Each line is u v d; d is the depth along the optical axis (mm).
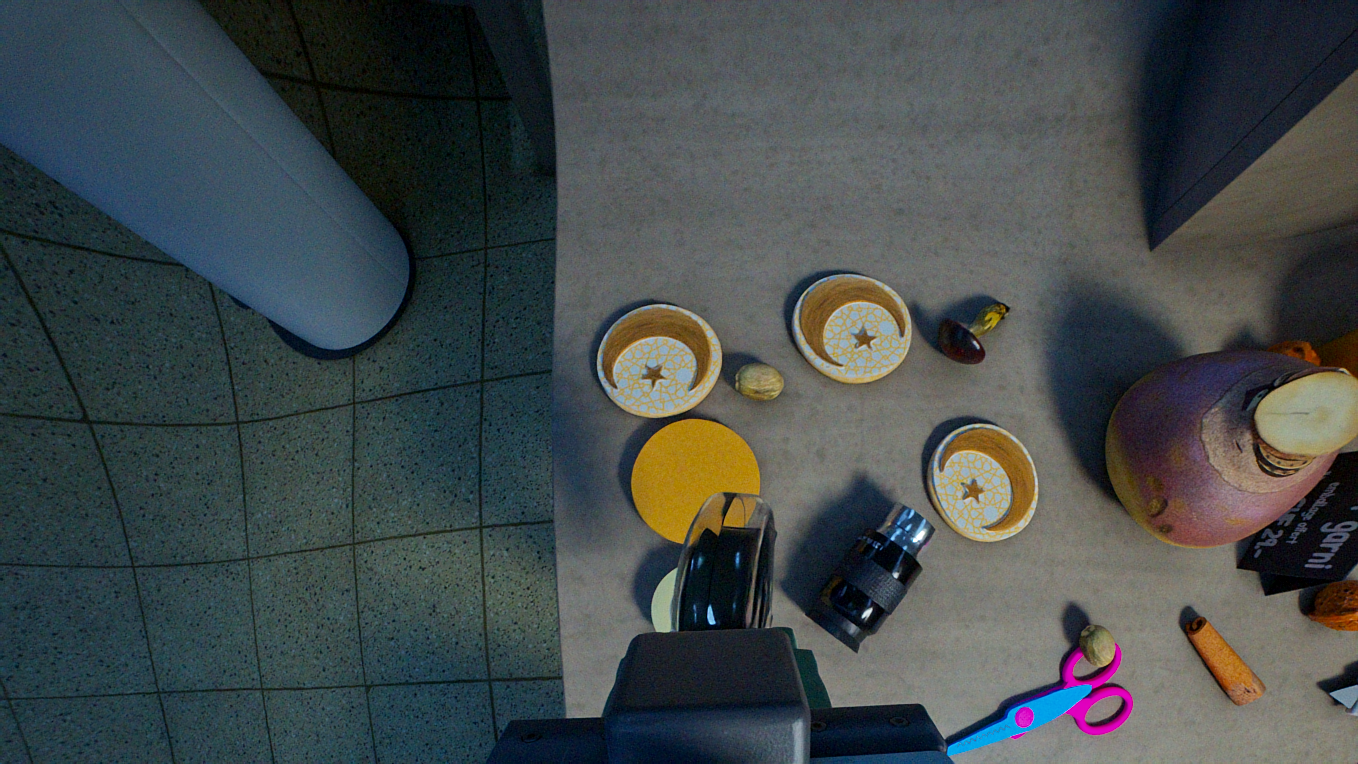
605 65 314
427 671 1135
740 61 314
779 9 311
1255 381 251
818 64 315
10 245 1005
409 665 1133
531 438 1072
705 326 333
